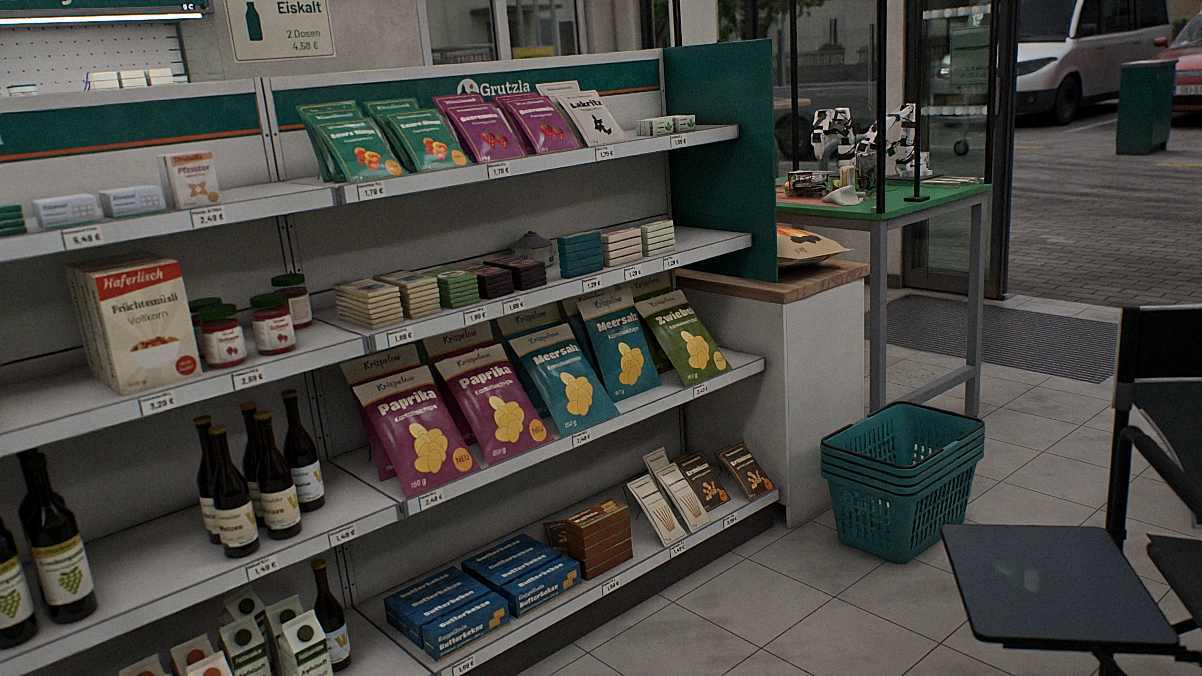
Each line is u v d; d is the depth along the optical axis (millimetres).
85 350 1762
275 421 2119
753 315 2703
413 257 2284
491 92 2354
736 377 2620
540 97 2261
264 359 1784
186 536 1889
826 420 2845
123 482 1923
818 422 2819
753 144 2547
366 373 2105
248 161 1985
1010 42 4686
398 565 2401
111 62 4511
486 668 2174
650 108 2720
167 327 1659
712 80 2601
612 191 2675
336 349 1841
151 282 1629
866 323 4799
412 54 5658
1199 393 1754
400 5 5555
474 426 2134
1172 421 1776
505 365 2247
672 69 2704
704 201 2734
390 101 2078
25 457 1550
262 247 2035
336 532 1867
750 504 2692
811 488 2851
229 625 1868
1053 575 1657
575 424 2267
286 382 2121
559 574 2285
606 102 2607
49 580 1576
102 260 1725
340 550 2278
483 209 2396
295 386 2137
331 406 2204
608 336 2430
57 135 1745
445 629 2089
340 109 1979
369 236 2198
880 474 2498
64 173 1763
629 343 2461
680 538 2526
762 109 2495
